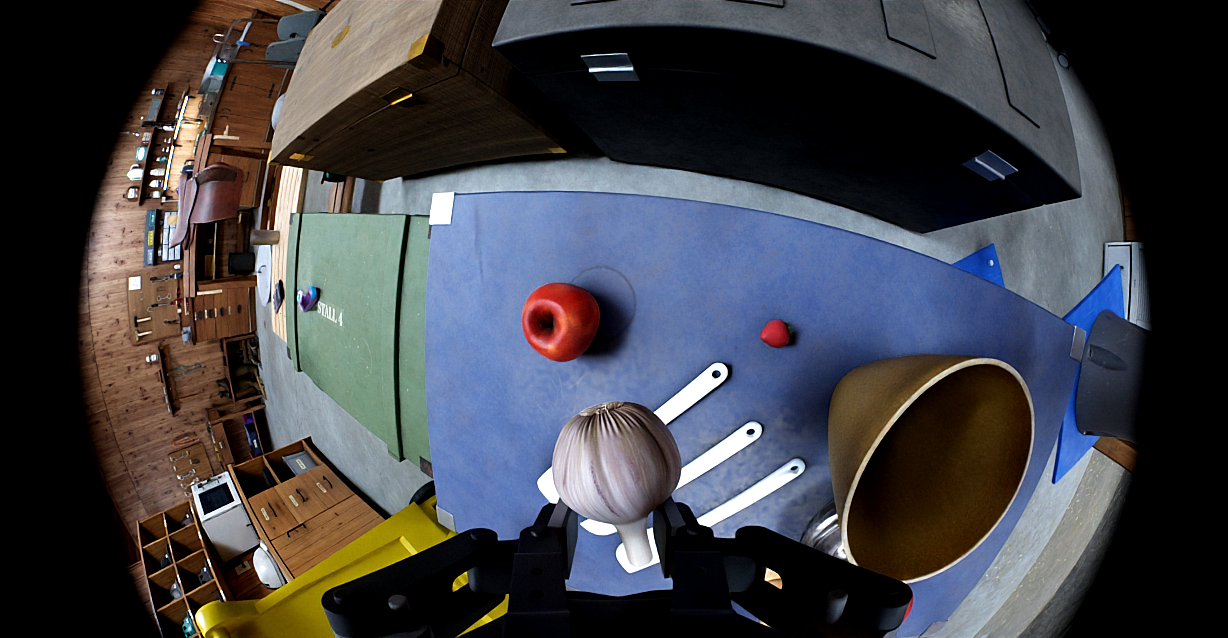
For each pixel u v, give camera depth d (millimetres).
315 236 665
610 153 792
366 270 585
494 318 366
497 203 341
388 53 341
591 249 316
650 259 300
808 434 277
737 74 334
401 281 546
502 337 366
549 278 335
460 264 371
